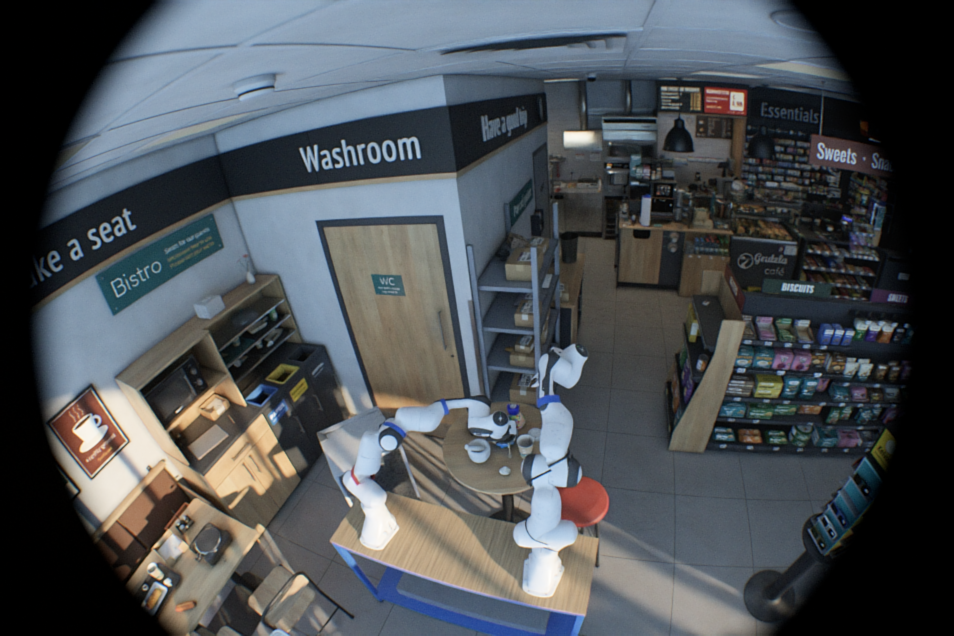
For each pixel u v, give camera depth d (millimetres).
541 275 2697
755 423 2970
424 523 1892
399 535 1839
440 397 3292
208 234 2751
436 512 1945
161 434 2159
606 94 6573
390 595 2193
